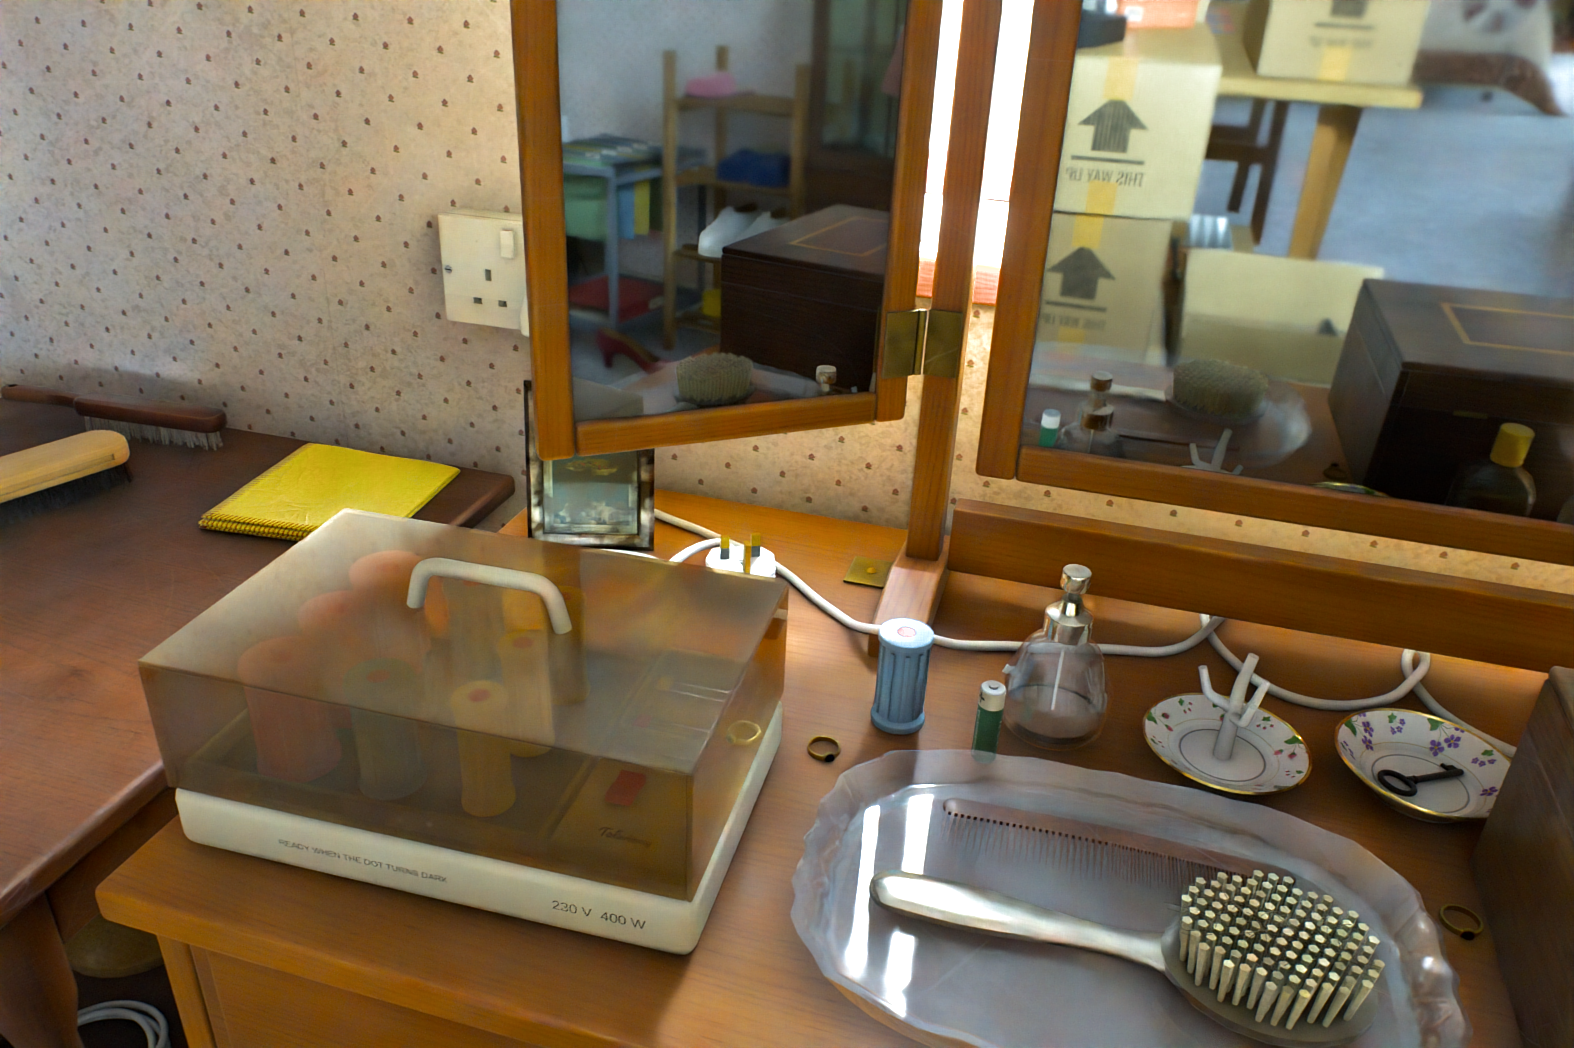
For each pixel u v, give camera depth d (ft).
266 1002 1.890
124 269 3.481
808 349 2.384
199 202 3.304
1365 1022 1.615
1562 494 2.324
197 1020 1.979
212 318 3.469
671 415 2.320
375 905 1.808
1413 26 2.016
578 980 1.697
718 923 1.808
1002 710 2.147
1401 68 2.051
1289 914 1.692
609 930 1.728
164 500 3.078
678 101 2.062
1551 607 2.359
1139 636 2.626
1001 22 2.177
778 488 3.190
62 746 2.162
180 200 3.319
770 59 2.091
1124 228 2.313
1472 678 2.532
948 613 2.679
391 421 3.452
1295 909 1.736
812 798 2.081
